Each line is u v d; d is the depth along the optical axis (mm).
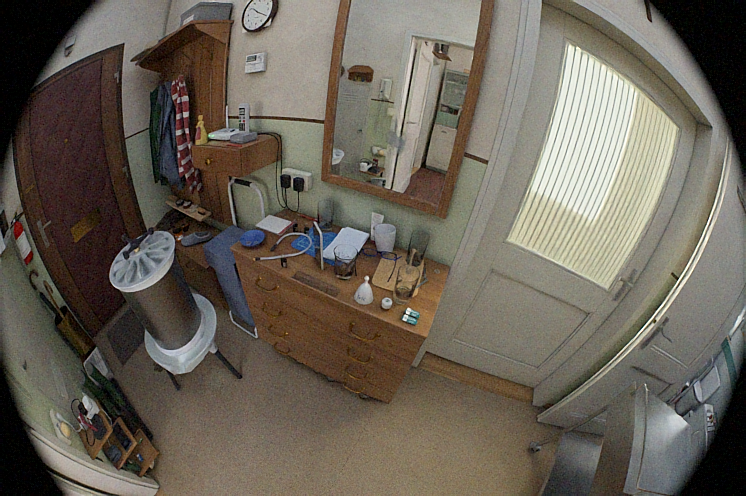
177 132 1020
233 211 1269
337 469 986
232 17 639
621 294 801
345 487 912
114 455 386
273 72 801
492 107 619
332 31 628
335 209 1098
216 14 551
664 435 259
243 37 712
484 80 576
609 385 820
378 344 890
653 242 595
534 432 1153
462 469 1011
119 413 718
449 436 1175
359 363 1030
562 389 1126
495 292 1170
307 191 1102
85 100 456
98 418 384
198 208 1428
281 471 921
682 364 449
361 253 1013
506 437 1150
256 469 894
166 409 969
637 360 652
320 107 842
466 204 850
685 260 417
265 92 872
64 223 663
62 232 659
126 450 462
